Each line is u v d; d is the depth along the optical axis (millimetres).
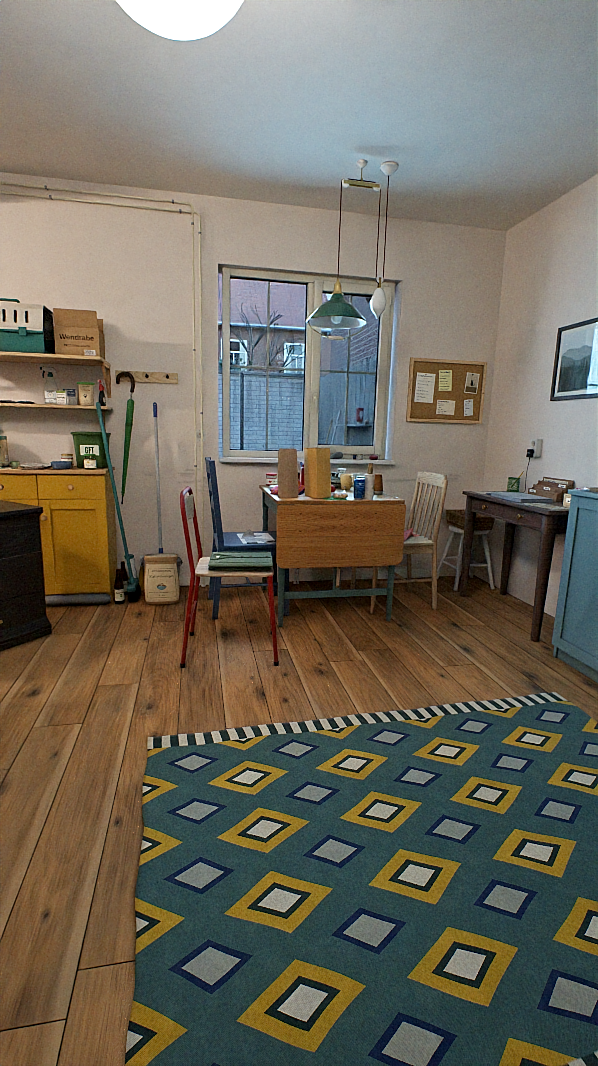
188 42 1945
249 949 1100
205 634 2813
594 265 2860
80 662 2438
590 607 2373
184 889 1240
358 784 1632
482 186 3013
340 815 1497
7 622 2563
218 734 1874
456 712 2066
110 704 2076
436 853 1369
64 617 3006
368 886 1263
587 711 2117
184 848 1362
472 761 1762
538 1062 907
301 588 3688
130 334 3297
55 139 2631
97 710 2029
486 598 3571
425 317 3664
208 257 3300
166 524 3582
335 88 2187
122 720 1964
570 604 2500
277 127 2482
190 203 3181
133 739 1846
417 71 2069
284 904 1208
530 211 3327
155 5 1121
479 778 1675
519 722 2012
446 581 3962
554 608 3226
